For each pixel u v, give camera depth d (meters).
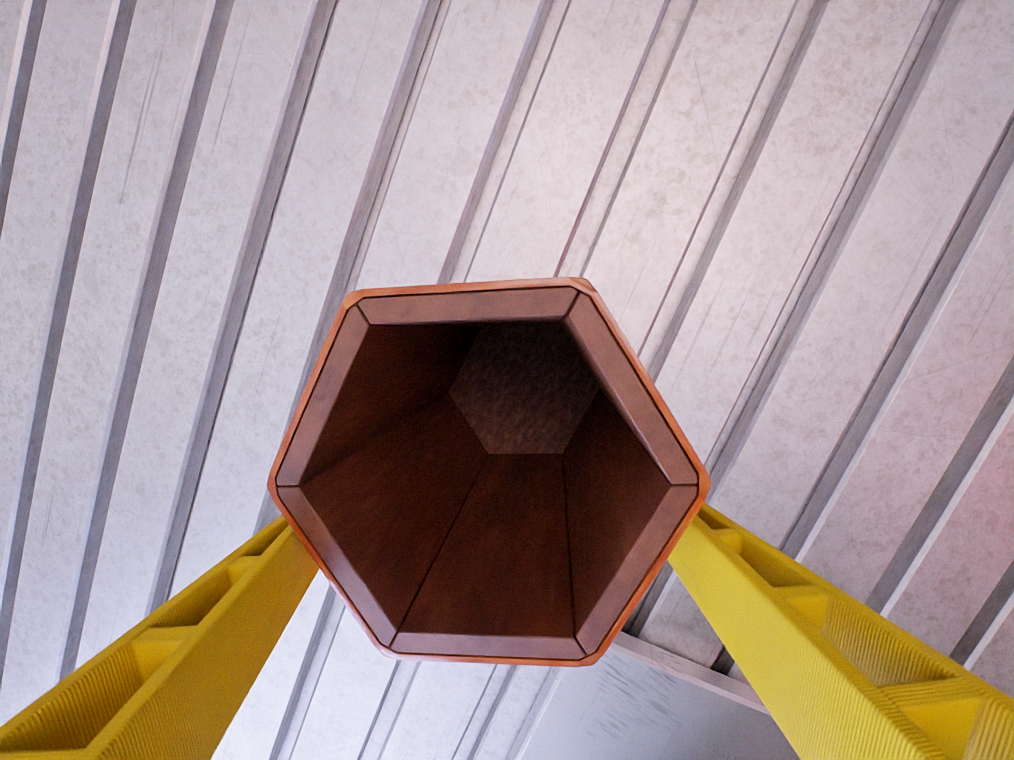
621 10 0.148
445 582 0.086
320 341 0.181
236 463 0.188
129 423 0.192
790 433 0.162
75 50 0.170
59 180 0.179
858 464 0.161
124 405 0.197
